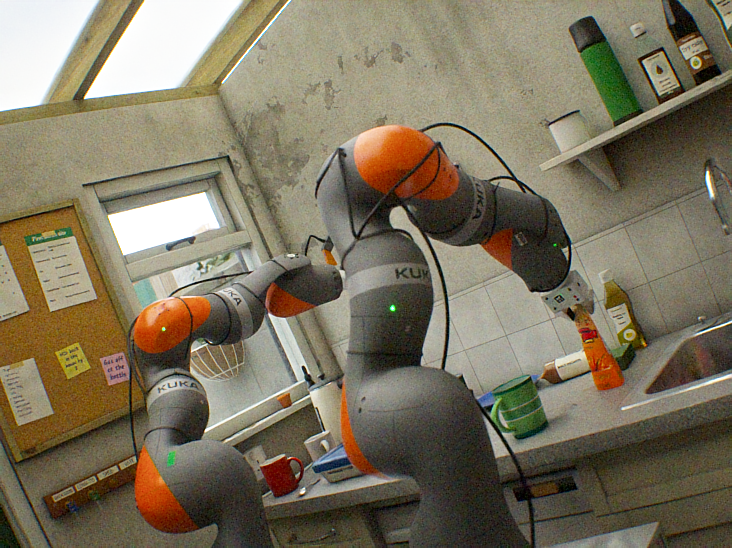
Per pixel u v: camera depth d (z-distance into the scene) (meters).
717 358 1.651
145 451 1.528
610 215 1.870
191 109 2.500
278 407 2.354
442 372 1.159
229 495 1.447
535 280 1.552
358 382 1.192
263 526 1.486
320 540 1.892
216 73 2.591
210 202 2.535
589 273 1.934
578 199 1.914
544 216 1.463
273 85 2.448
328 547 1.939
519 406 1.532
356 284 1.215
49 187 2.032
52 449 1.790
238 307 1.880
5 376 1.755
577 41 1.704
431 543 1.115
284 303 1.996
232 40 2.509
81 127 2.170
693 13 1.608
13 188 1.950
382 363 1.204
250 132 2.560
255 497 1.484
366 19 2.170
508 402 1.539
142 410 2.009
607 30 1.752
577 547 1.298
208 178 2.540
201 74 2.637
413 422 1.095
